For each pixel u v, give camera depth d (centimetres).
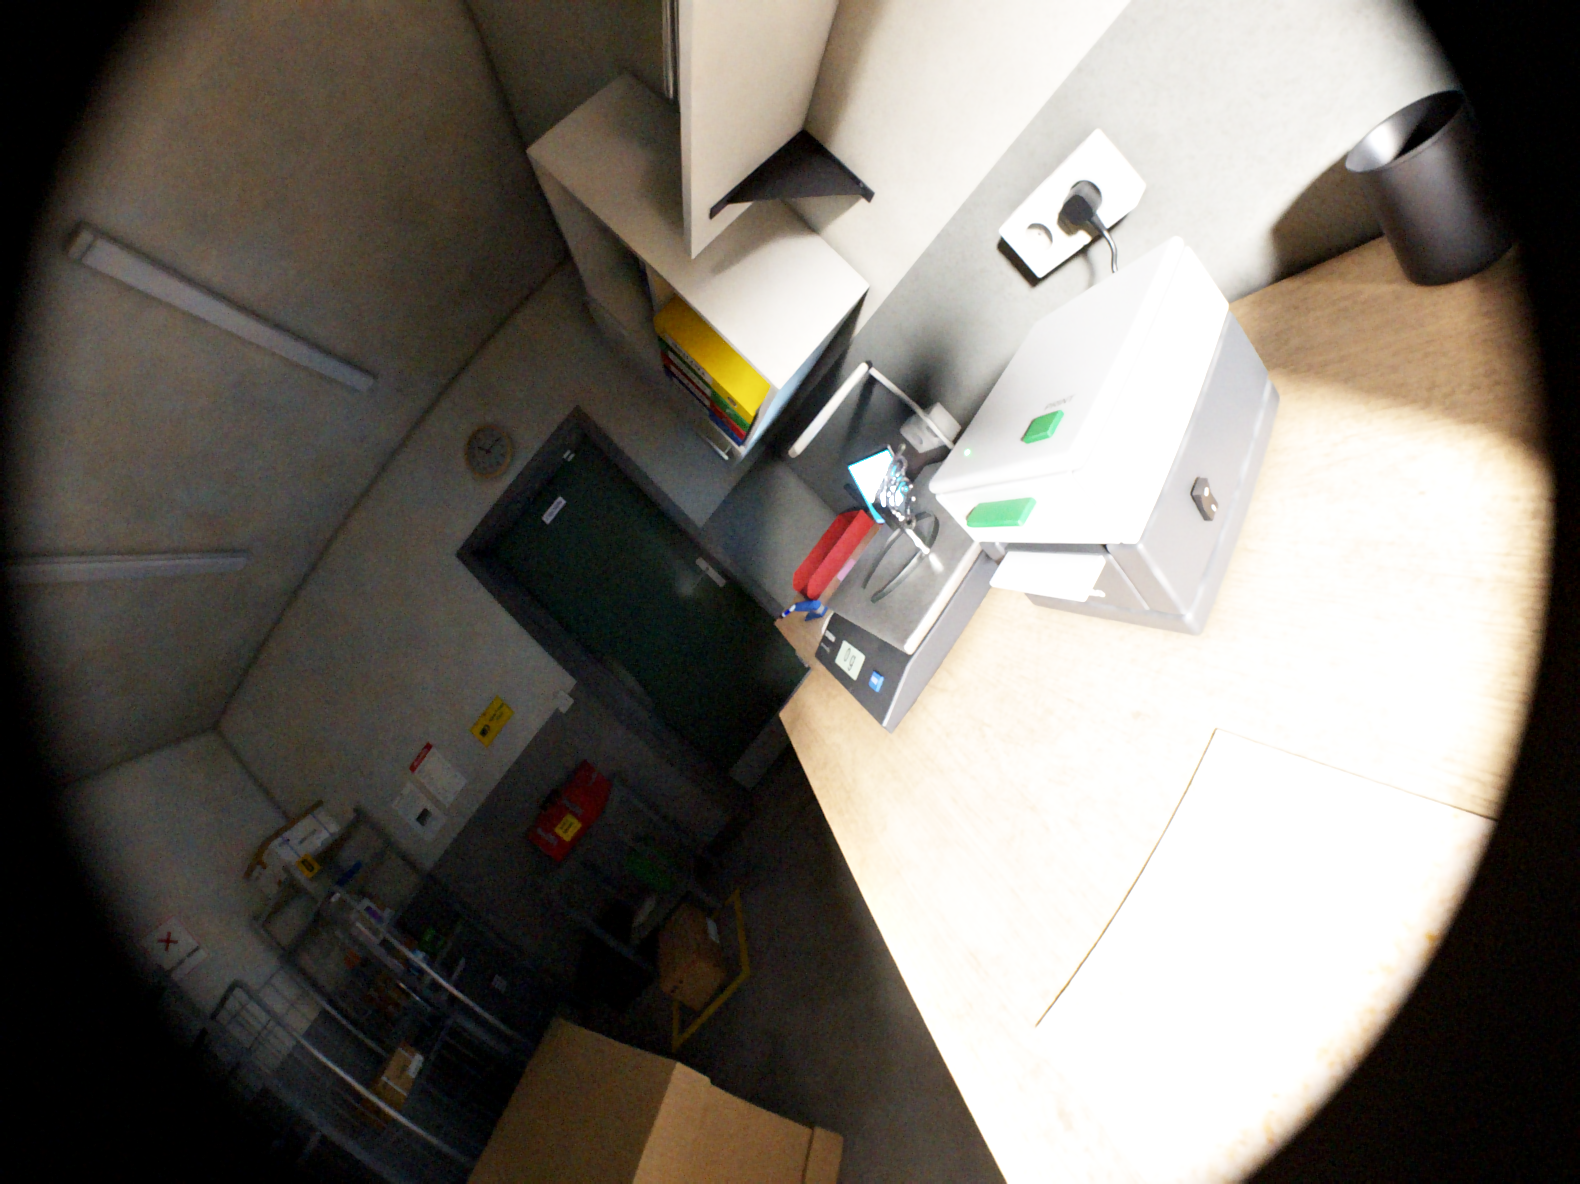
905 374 102.6
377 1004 143.3
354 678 197.7
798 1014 112.6
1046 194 44.5
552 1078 91.5
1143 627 28.1
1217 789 17.3
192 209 71.2
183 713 150.1
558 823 180.5
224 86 61.9
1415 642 12.4
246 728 181.4
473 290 189.9
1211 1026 10.9
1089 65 33.9
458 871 197.8
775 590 239.8
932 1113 66.8
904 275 78.5
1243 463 24.9
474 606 213.3
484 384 222.6
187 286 77.7
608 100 81.9
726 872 206.8
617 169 81.1
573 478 247.1
